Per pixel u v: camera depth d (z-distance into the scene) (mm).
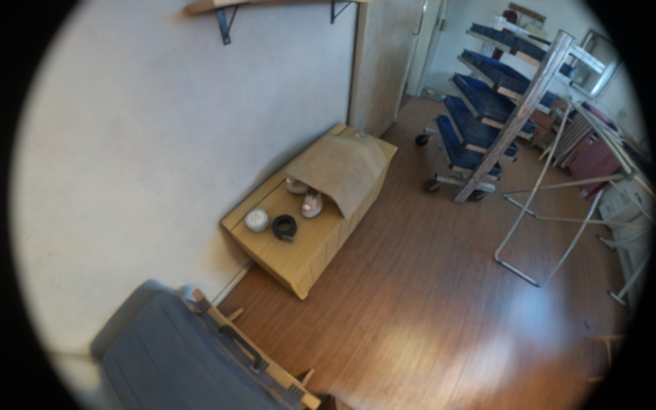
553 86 1448
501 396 578
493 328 804
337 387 684
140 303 460
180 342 340
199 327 397
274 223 626
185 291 641
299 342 802
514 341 742
